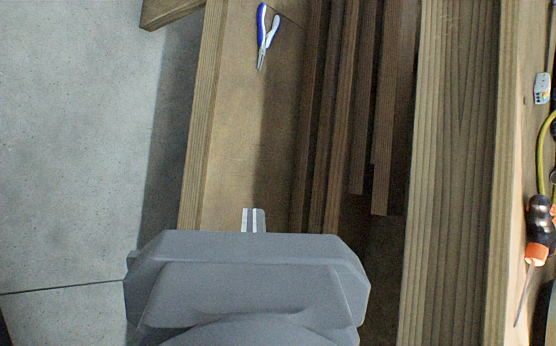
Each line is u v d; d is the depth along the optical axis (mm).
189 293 141
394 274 962
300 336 104
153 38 1004
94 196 895
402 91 784
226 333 101
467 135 375
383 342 957
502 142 334
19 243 777
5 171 755
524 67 360
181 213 711
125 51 944
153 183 1017
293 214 848
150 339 125
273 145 808
